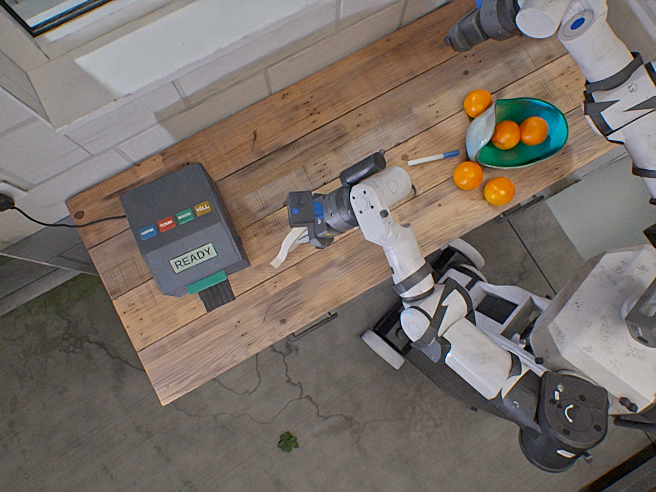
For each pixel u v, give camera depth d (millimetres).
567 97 1160
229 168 1122
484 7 781
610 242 2015
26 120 818
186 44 882
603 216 2036
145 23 889
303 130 1140
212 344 1049
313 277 1077
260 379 1905
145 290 1069
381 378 1909
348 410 1886
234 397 1892
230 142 1134
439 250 2004
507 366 760
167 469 1842
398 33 1188
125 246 1087
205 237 946
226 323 1057
